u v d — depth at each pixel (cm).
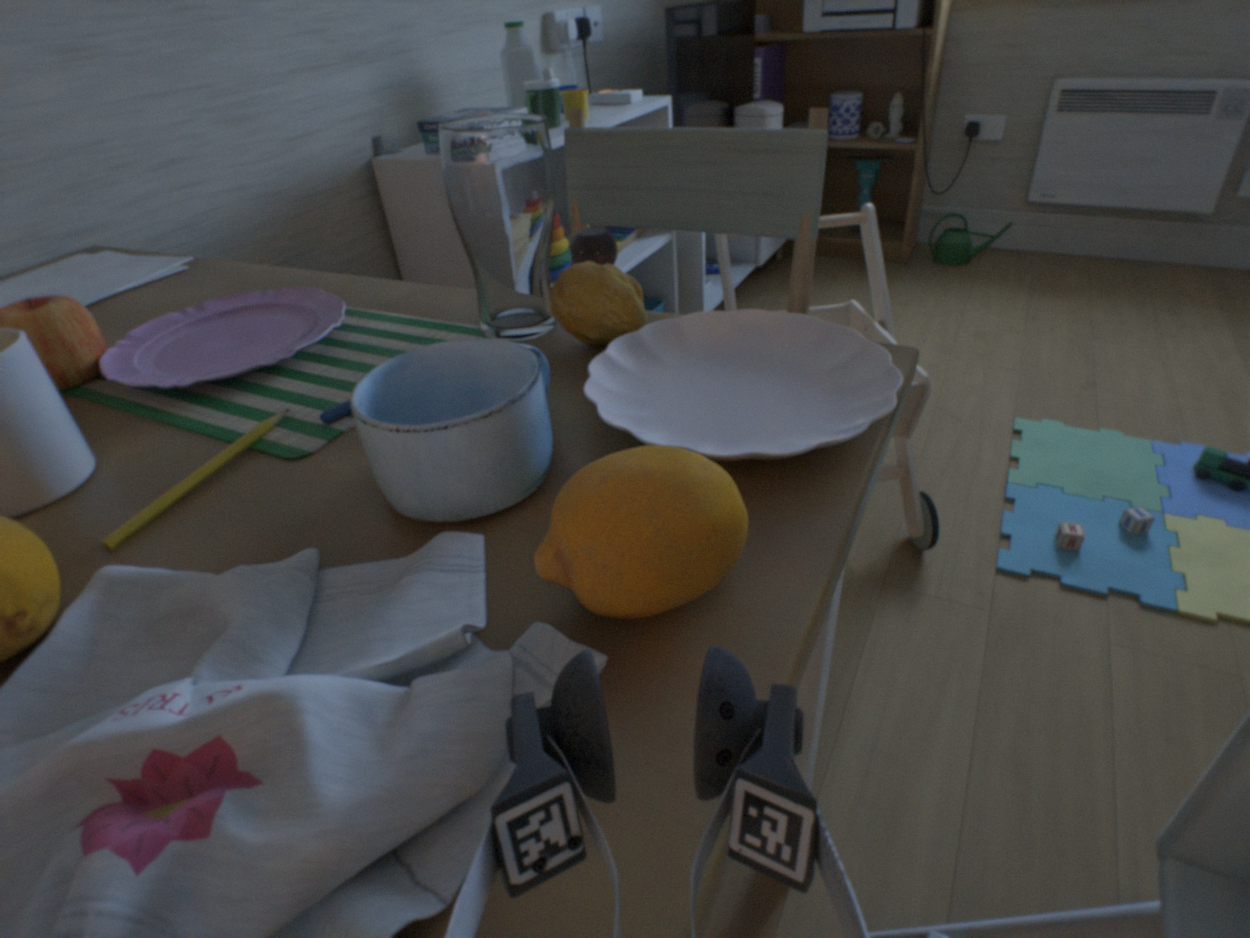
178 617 31.9
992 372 197.7
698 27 206.8
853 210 297.7
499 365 42.7
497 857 15.4
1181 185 237.5
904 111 268.9
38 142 89.2
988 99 256.9
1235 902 36.7
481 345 42.3
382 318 63.8
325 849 20.1
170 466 45.6
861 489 38.3
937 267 267.8
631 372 49.1
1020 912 85.5
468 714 24.1
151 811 22.6
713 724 17.0
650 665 29.4
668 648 30.1
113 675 30.5
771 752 15.9
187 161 106.6
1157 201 243.1
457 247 136.4
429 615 32.1
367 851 20.8
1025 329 218.7
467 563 34.8
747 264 245.5
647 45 222.4
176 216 106.9
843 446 41.7
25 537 31.8
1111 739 103.5
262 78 114.2
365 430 35.6
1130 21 226.7
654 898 21.9
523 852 15.3
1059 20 235.1
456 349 42.5
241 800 22.0
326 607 33.4
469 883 13.7
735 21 229.9
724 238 139.8
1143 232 255.6
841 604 130.1
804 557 34.1
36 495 41.8
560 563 29.3
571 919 21.5
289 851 19.9
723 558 29.0
